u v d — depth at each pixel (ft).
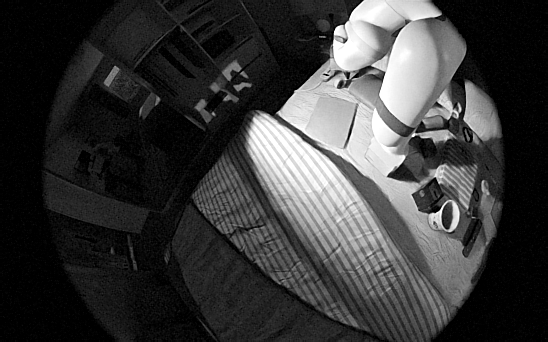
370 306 0.828
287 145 1.739
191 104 5.791
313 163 1.524
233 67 4.418
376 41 0.483
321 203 1.381
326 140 1.797
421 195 0.969
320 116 1.936
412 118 0.457
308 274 1.230
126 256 6.671
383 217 1.287
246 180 1.840
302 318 1.020
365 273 0.997
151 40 2.754
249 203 1.727
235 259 1.513
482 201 0.542
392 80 0.423
